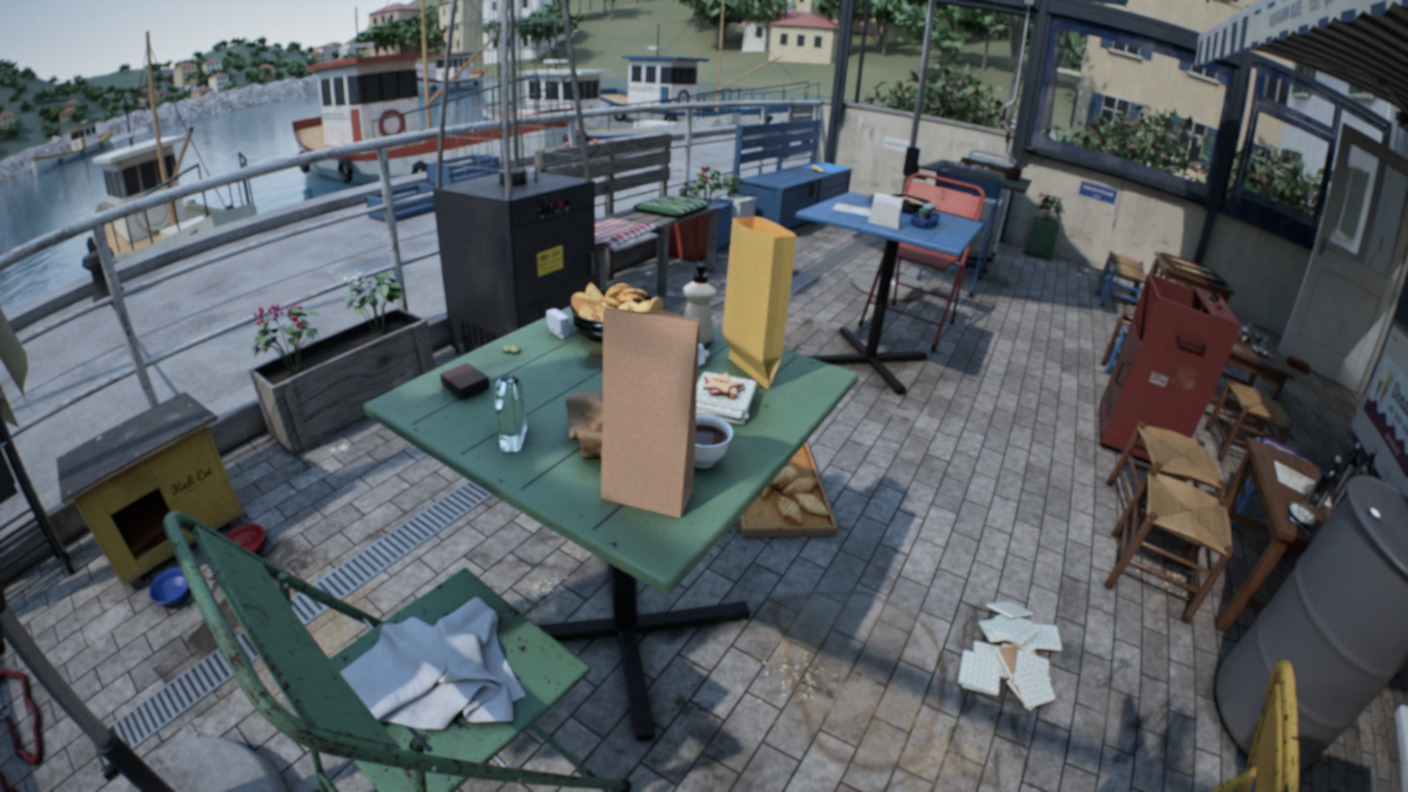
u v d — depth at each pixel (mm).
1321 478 1297
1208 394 1993
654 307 1283
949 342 3213
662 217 3435
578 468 928
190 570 546
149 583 1445
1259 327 4206
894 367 2906
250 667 466
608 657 1460
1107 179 4625
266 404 2012
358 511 1839
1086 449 2360
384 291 2265
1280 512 1313
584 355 1247
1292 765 362
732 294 1148
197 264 1788
